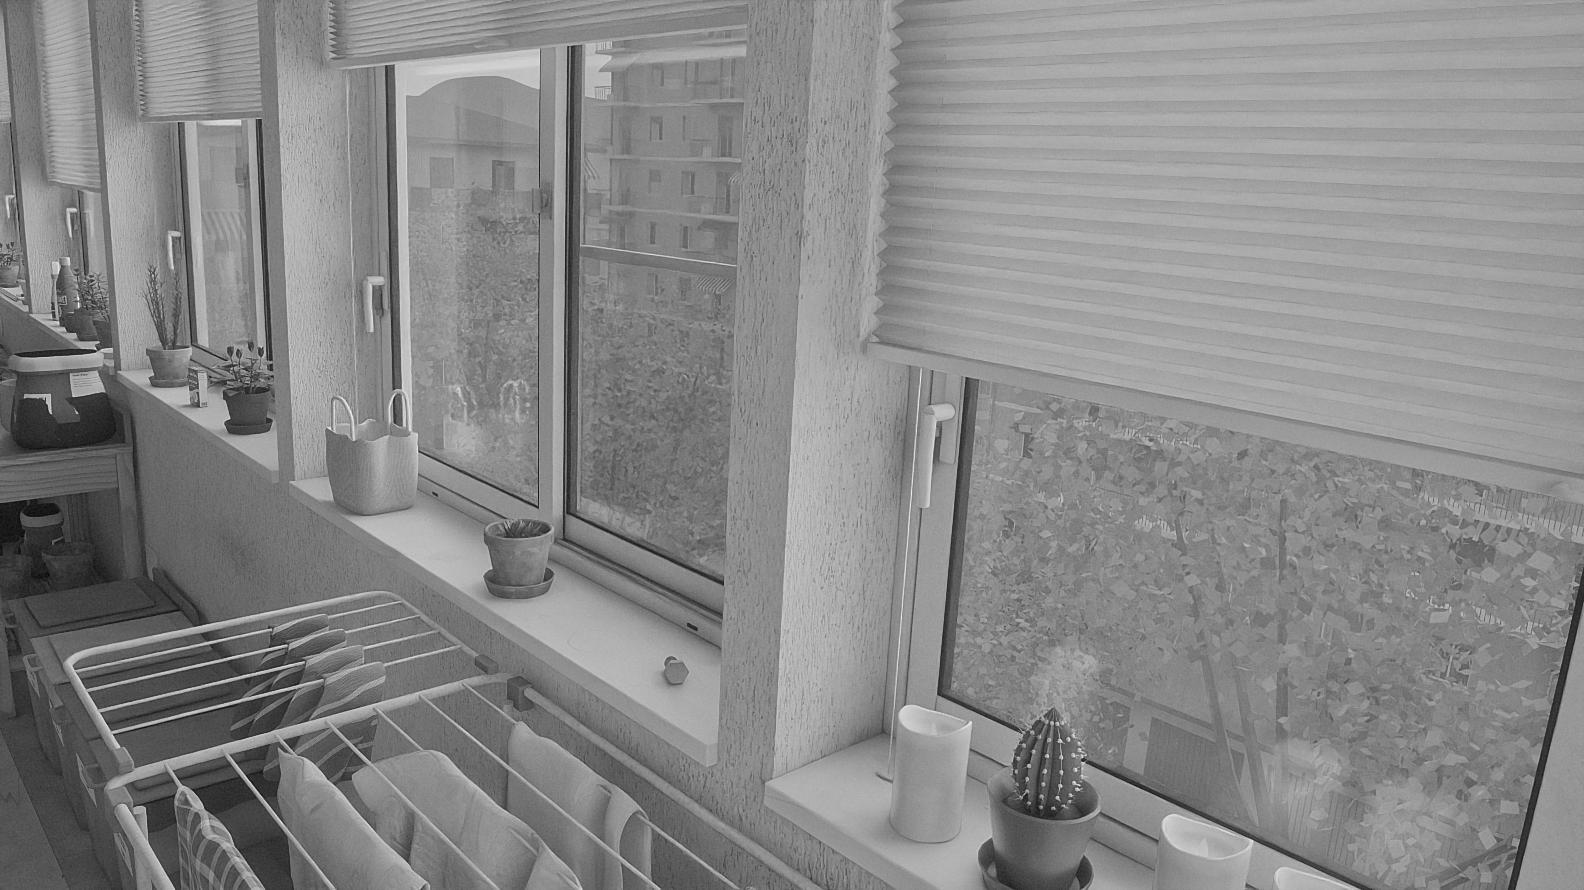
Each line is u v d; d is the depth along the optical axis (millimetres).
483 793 1327
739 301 1223
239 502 2662
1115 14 964
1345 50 832
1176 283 958
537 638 1622
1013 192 1081
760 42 1151
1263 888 1046
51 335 4155
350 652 1653
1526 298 761
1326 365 872
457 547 1990
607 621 1698
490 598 1762
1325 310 866
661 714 1413
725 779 1346
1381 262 834
